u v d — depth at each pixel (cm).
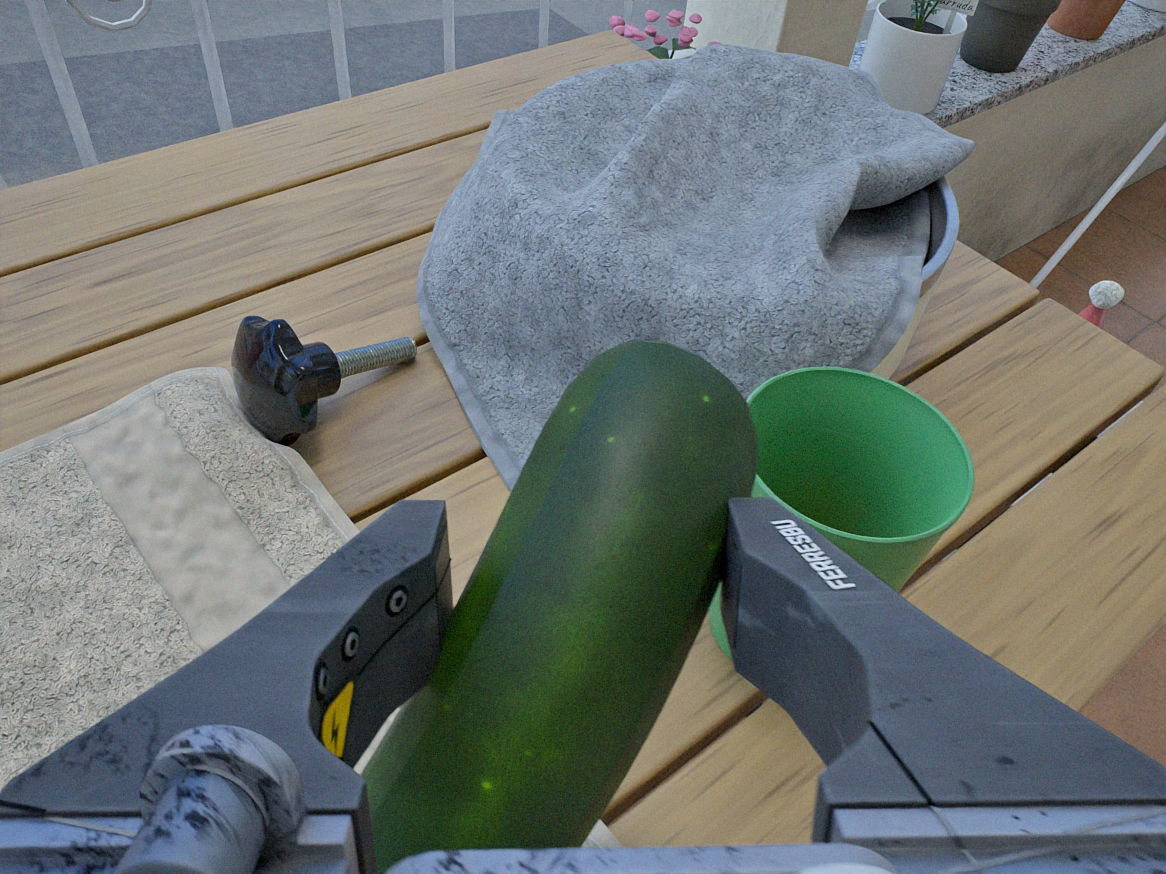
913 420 31.8
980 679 12.5
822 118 50.0
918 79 122.2
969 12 119.7
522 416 43.2
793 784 32.7
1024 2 128.5
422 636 16.0
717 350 37.7
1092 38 149.9
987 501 42.8
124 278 48.3
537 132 45.8
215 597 35.4
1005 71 137.9
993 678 12.5
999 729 11.6
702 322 37.5
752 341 37.3
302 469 39.5
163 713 11.9
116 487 38.5
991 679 12.5
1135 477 44.7
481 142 60.6
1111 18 147.6
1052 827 10.3
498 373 44.3
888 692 12.3
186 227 51.7
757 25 103.2
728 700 34.7
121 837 10.1
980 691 12.3
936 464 31.3
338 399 43.6
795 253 38.5
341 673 13.8
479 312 44.0
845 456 34.4
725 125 48.3
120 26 70.2
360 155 58.3
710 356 37.9
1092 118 174.8
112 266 48.8
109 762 11.1
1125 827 10.3
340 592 14.5
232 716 11.8
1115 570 40.6
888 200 45.4
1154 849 10.2
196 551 36.7
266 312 47.4
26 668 32.8
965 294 53.7
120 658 33.4
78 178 54.0
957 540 41.8
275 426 39.7
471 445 42.4
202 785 9.4
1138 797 10.5
